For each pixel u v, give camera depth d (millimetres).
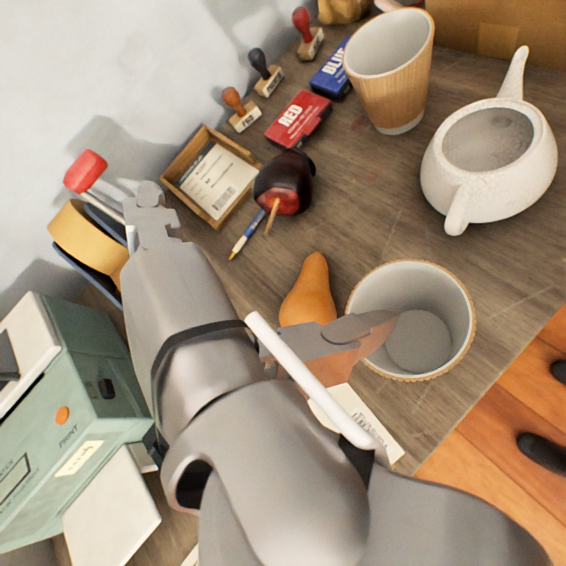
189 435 105
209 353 123
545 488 937
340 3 573
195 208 546
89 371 429
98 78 501
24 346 443
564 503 914
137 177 621
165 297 129
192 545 400
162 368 121
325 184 498
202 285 138
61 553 470
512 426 1009
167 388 120
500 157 397
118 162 585
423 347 365
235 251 515
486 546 86
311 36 584
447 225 334
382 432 356
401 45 434
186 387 116
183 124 620
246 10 580
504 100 342
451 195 352
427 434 340
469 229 391
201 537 88
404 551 87
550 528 909
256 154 581
